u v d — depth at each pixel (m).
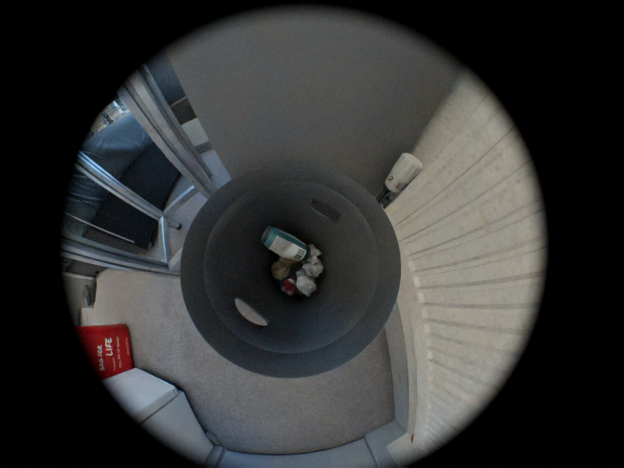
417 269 0.153
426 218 0.124
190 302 0.081
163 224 0.325
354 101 0.080
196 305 0.085
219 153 0.111
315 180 0.166
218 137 0.091
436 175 0.088
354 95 0.072
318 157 0.162
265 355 0.084
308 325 0.149
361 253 0.168
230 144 0.106
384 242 0.124
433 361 0.089
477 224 0.054
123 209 0.210
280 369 0.069
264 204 0.200
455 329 0.071
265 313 0.174
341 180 0.146
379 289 0.112
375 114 0.094
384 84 0.052
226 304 0.125
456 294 0.082
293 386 0.262
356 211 0.158
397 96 0.062
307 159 0.162
